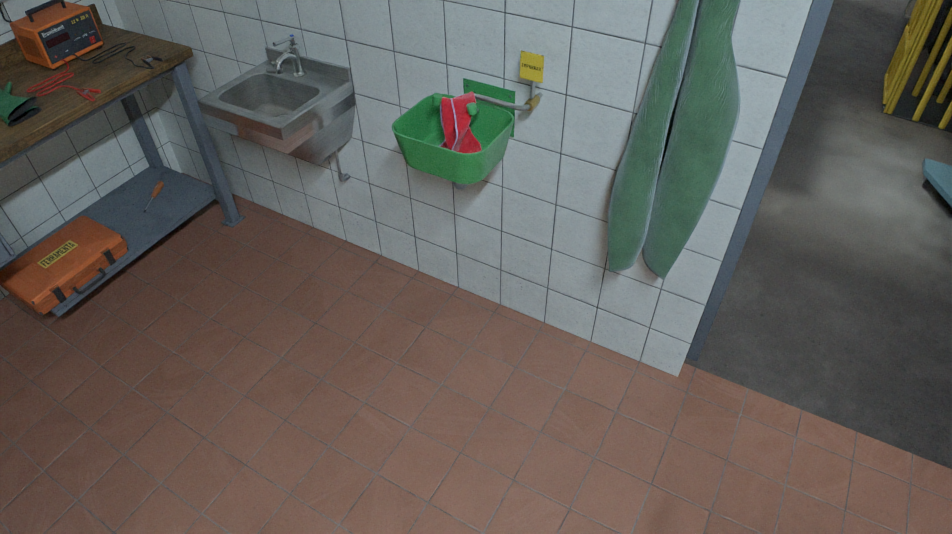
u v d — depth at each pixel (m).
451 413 2.091
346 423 2.064
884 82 3.716
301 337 2.338
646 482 1.896
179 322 2.395
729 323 2.369
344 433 2.035
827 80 3.874
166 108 2.825
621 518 1.813
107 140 2.705
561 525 1.801
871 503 1.814
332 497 1.870
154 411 2.093
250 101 2.148
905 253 2.653
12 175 2.365
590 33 1.531
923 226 2.791
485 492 1.881
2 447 1.973
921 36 3.206
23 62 2.218
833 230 2.771
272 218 2.863
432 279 2.561
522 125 1.831
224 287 2.536
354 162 2.355
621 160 1.606
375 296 2.493
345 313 2.427
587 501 1.855
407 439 2.019
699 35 1.309
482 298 2.480
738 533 1.766
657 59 1.401
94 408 2.098
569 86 1.662
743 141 1.502
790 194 2.971
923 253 2.652
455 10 1.690
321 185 2.567
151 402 2.120
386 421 2.069
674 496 1.859
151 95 2.822
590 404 2.111
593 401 2.119
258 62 2.267
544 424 2.056
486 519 1.818
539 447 1.993
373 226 2.562
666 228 1.629
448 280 2.533
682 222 1.594
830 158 3.206
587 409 2.096
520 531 1.790
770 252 2.665
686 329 2.017
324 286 2.536
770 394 2.125
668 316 2.022
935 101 3.692
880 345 2.273
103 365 2.238
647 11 1.420
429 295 2.494
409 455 1.976
